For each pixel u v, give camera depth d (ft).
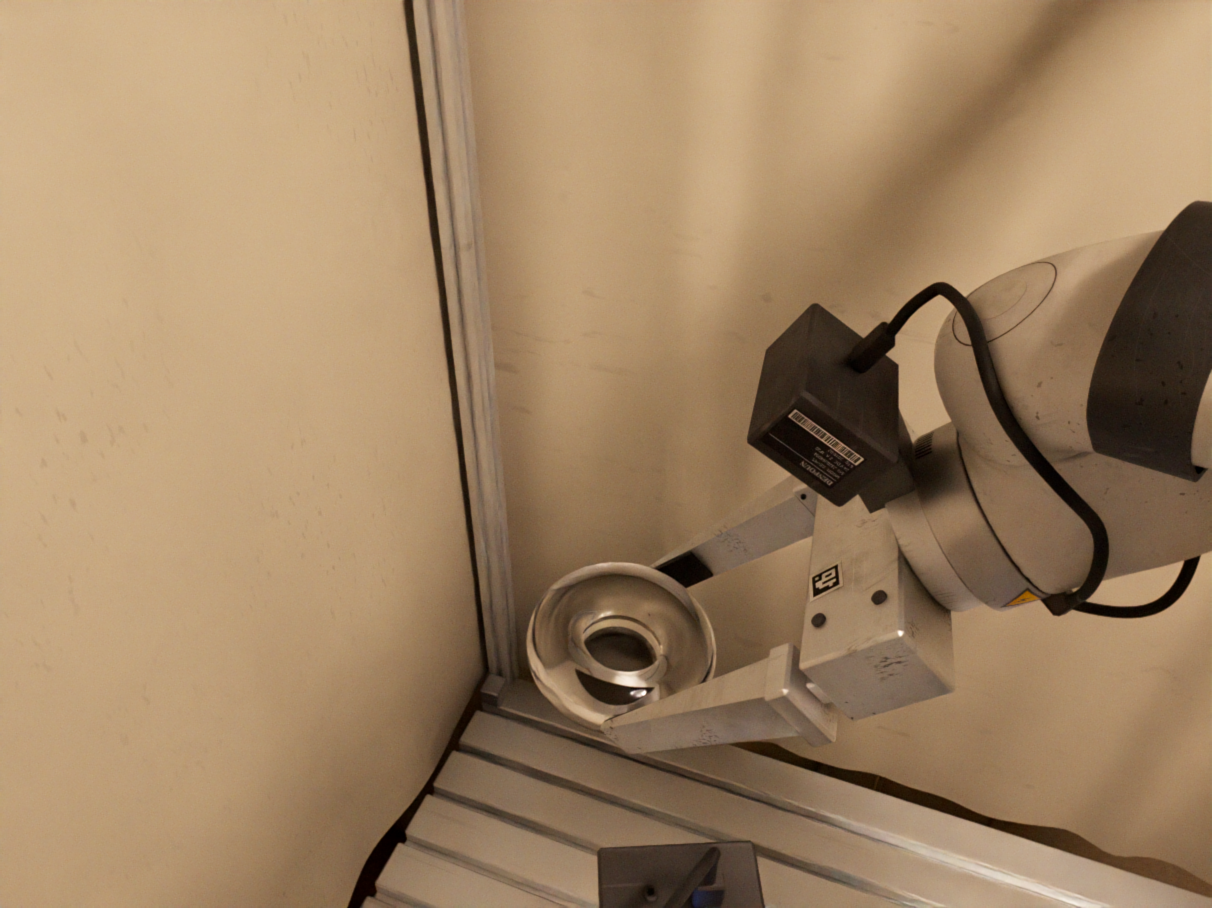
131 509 1.210
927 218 1.510
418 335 1.851
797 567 2.067
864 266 1.606
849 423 1.041
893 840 2.271
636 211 1.702
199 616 1.385
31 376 1.031
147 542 1.250
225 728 1.509
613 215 1.726
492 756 2.450
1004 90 1.365
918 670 1.088
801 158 1.524
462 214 1.727
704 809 2.313
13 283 0.984
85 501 1.140
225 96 1.219
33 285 1.005
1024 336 0.929
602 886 1.199
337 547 1.731
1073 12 1.284
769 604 2.146
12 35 0.927
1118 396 0.810
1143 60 1.292
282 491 1.546
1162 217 1.395
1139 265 0.871
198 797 1.493
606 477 2.125
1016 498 1.054
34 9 0.947
